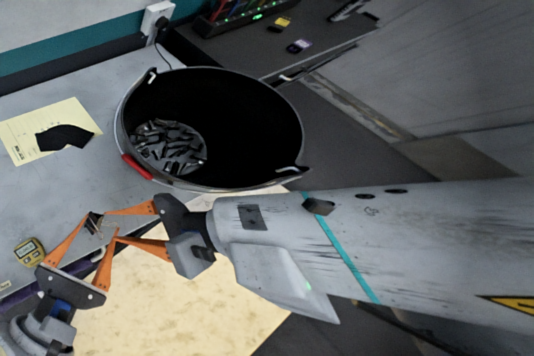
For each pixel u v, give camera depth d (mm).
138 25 571
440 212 95
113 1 459
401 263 95
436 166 1331
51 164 514
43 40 477
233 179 338
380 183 1364
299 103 1625
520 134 1018
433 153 1306
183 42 646
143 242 266
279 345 1031
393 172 1394
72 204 474
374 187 127
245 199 172
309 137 1503
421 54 1148
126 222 458
